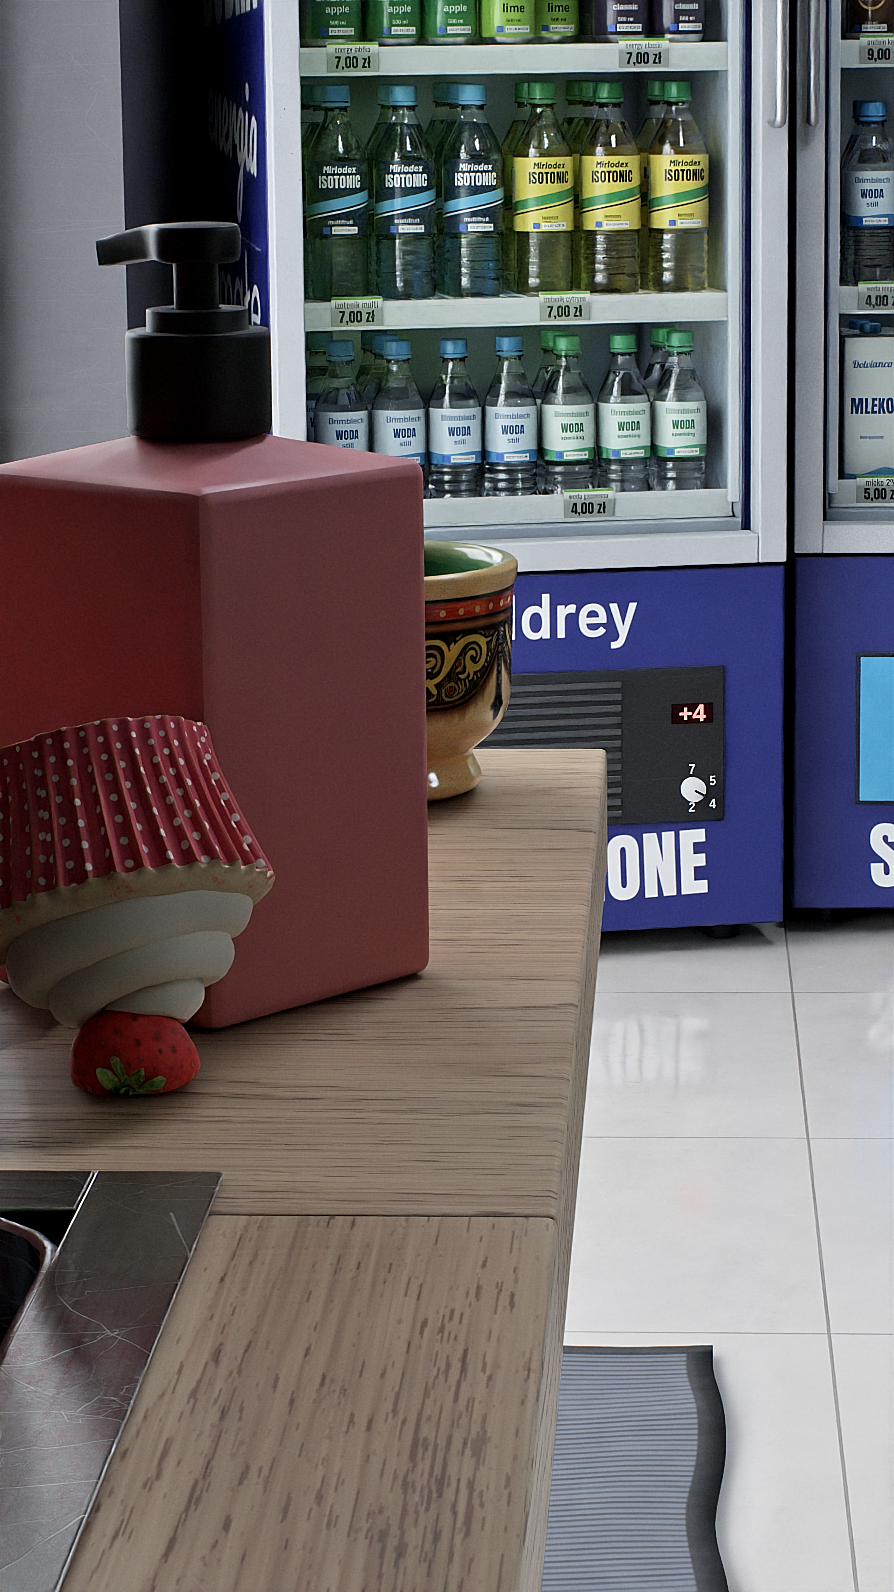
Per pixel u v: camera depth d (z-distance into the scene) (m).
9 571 0.937
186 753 0.872
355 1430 0.661
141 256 0.938
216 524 0.896
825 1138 3.981
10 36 4.477
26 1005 0.945
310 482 0.918
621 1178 3.854
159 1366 0.693
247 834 0.875
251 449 0.929
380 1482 0.637
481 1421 0.664
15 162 4.504
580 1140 0.944
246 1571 0.601
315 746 0.930
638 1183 3.837
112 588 0.914
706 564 4.662
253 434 0.933
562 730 4.666
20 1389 0.677
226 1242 0.763
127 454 0.929
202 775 0.874
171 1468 0.645
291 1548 0.610
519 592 4.630
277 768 0.921
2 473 0.936
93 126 4.491
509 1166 0.810
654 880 4.726
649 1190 3.814
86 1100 0.864
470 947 1.000
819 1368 3.310
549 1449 0.729
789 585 4.936
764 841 4.742
